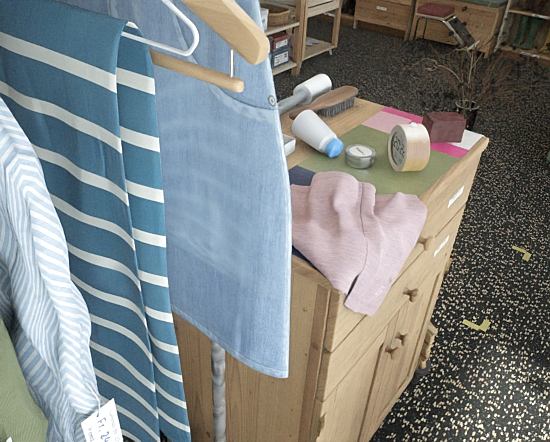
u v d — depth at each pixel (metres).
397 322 1.178
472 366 1.804
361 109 1.286
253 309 0.553
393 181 1.005
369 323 0.989
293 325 0.895
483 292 2.116
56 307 0.269
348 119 1.235
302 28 3.878
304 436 1.032
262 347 0.574
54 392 0.334
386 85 3.977
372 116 1.255
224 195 0.508
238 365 1.066
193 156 0.517
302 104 1.287
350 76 4.103
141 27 0.481
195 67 0.388
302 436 1.036
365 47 4.738
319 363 0.899
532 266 2.266
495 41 4.649
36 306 0.280
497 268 2.244
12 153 0.235
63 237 0.266
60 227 0.262
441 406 1.667
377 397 1.331
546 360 1.840
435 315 1.997
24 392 0.282
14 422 0.275
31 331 0.288
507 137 3.318
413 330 1.403
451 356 1.836
